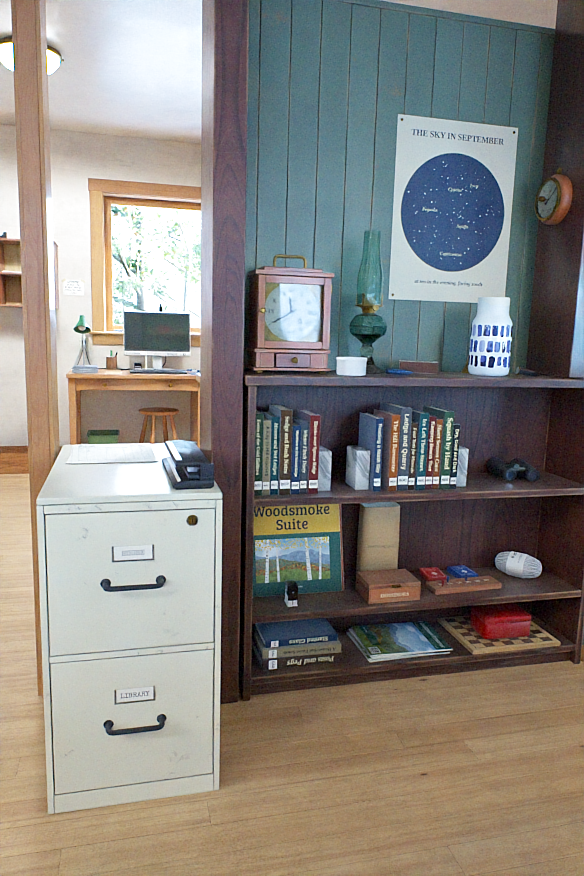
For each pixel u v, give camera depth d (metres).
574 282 2.031
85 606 1.414
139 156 4.940
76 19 3.042
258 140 1.977
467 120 2.123
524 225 2.233
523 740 1.797
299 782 1.604
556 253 2.113
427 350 2.223
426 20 2.038
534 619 2.402
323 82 1.994
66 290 4.971
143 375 4.610
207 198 1.785
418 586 2.055
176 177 5.028
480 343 2.025
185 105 4.175
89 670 1.440
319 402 2.117
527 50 2.133
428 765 1.681
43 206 1.709
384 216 2.109
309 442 1.905
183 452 1.563
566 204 2.040
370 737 1.791
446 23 2.054
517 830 1.469
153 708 1.492
